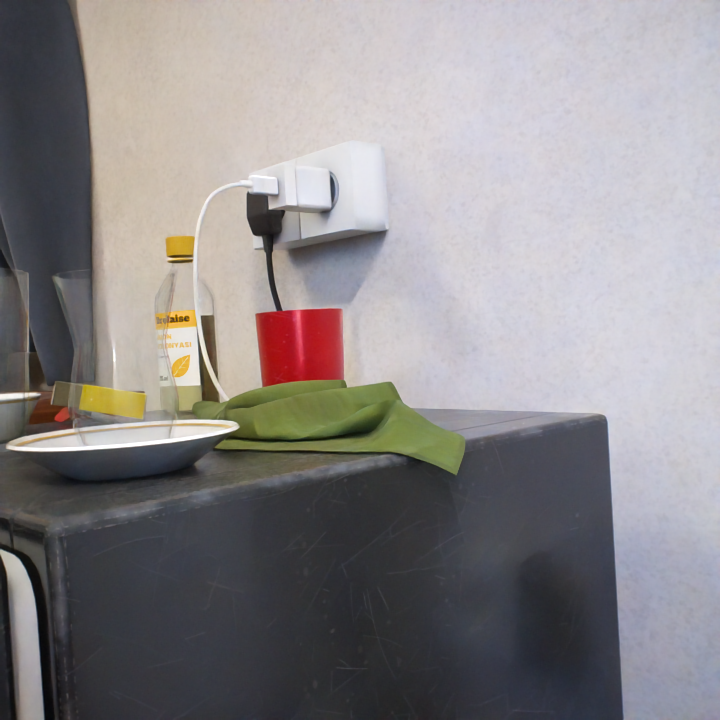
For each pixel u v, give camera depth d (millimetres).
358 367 831
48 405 897
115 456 378
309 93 861
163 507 336
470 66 706
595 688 544
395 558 423
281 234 838
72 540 310
